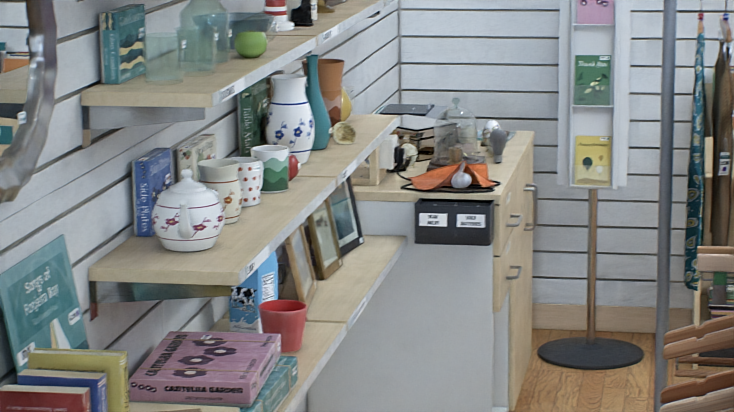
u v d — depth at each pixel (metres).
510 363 5.553
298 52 3.839
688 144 6.570
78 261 3.247
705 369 6.277
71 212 3.170
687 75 6.521
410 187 5.091
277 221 3.625
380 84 6.326
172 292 3.260
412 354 5.121
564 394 6.015
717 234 4.329
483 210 4.897
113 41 3.263
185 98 3.162
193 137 3.941
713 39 6.491
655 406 4.579
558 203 6.698
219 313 4.201
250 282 4.033
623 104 6.195
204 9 4.001
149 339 3.652
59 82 3.089
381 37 6.322
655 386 4.571
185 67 3.505
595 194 6.338
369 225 5.067
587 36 6.160
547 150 6.665
